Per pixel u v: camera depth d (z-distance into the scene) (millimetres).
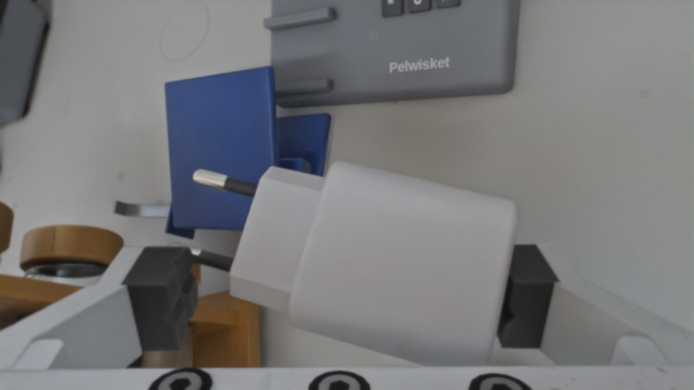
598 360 97
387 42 361
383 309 98
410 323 96
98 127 544
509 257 99
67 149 560
